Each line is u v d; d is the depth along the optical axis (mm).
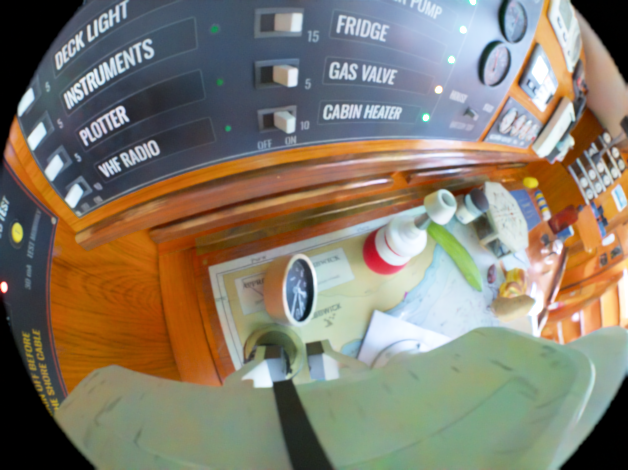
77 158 53
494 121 190
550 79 113
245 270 286
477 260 373
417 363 62
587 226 368
